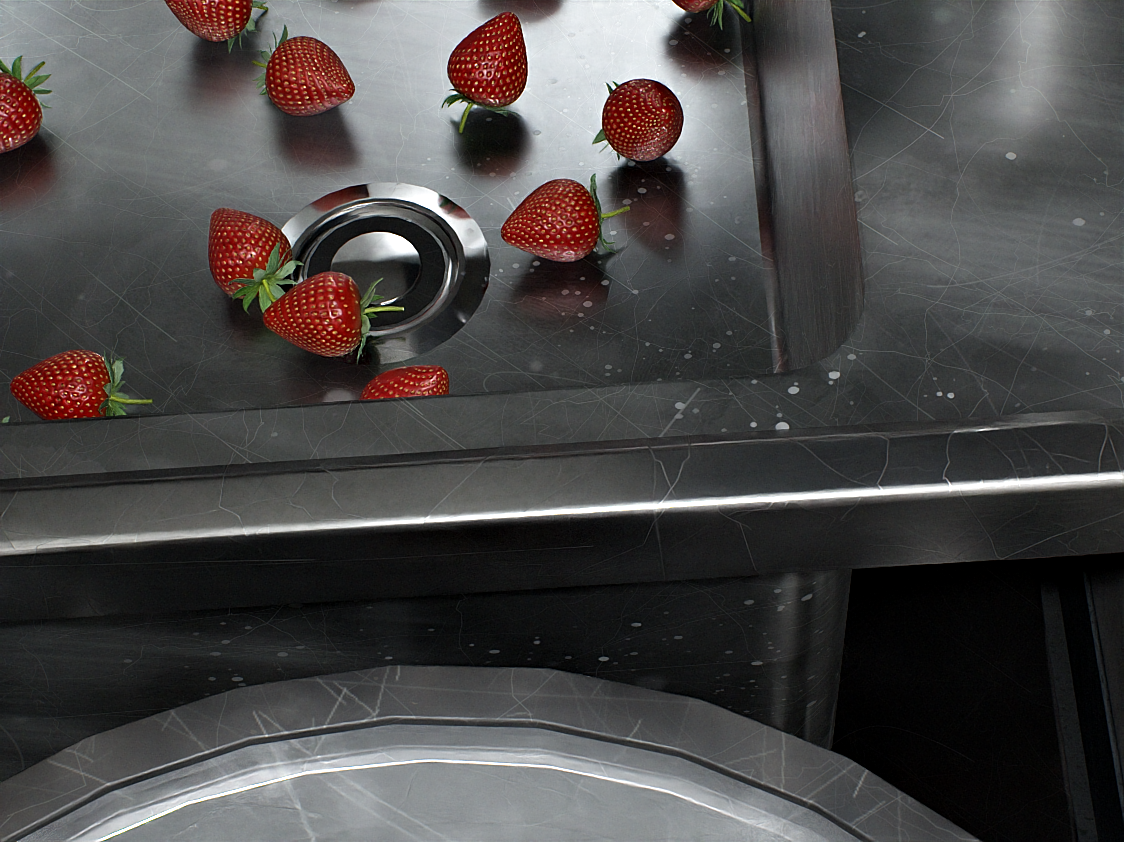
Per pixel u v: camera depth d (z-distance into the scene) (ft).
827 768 2.151
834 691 3.511
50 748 3.442
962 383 2.821
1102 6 3.088
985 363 2.833
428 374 3.863
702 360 4.036
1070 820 5.111
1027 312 2.865
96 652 3.243
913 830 2.118
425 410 2.841
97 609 2.848
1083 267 2.893
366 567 2.801
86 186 4.281
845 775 2.147
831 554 2.814
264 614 3.184
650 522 2.753
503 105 4.247
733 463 2.761
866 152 2.993
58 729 3.400
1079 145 2.982
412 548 2.776
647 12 4.412
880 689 5.282
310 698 2.211
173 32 4.446
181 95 4.372
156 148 4.315
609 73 4.347
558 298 4.113
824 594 3.233
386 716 2.198
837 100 3.107
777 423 2.807
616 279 4.126
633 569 2.824
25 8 4.493
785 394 2.826
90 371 3.948
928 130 3.005
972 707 5.250
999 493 2.735
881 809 2.129
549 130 4.290
